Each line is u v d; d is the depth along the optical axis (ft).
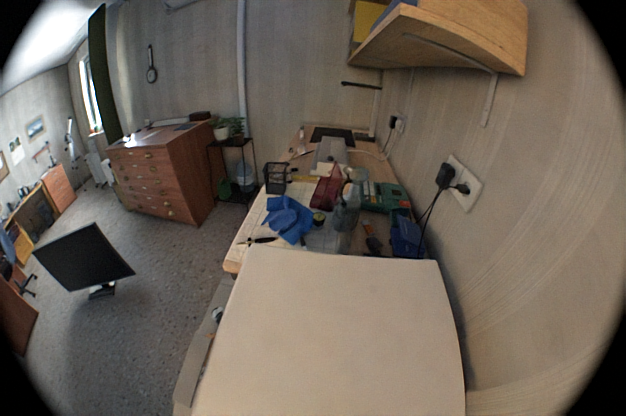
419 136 2.153
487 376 0.460
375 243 1.654
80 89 3.817
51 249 1.358
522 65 0.411
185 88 4.530
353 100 4.475
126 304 2.677
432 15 0.465
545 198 0.460
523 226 0.614
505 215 0.778
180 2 2.473
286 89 4.494
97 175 5.880
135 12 2.372
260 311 0.694
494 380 0.389
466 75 1.060
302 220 1.949
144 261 3.751
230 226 5.124
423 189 2.016
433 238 1.677
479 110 0.996
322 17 3.187
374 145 3.981
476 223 1.068
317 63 3.984
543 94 0.360
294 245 1.727
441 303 0.701
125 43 3.107
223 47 3.775
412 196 2.309
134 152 3.464
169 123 4.614
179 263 3.937
